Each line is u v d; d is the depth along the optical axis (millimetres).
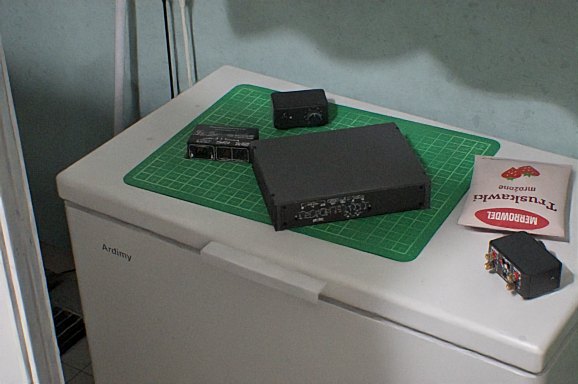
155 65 2860
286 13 2548
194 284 2116
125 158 2237
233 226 2025
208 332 2162
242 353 2135
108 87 2998
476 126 2407
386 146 2119
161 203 2096
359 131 2169
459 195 2081
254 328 2080
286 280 1918
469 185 2109
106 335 2358
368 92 2525
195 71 2792
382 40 2437
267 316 2044
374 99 2525
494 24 2267
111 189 2142
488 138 2251
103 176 2182
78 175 2188
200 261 2075
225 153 2203
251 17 2610
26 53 3119
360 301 1887
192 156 2216
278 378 2110
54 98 3144
